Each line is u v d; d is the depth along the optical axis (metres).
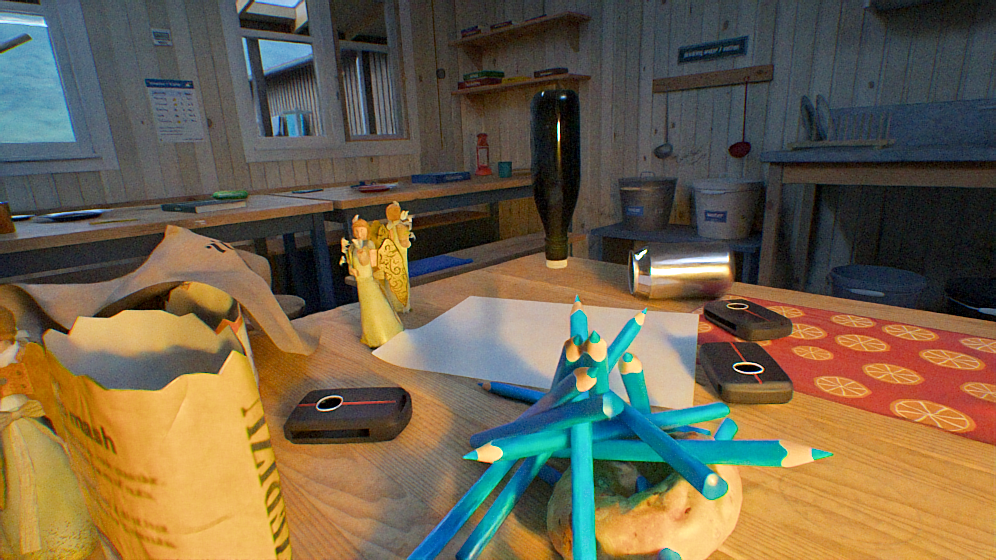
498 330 0.526
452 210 3.917
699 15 2.472
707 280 0.571
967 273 1.989
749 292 0.619
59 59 2.236
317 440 0.331
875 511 0.256
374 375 0.436
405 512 0.270
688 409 0.273
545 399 0.225
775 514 0.257
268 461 0.164
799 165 1.825
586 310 0.577
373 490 0.289
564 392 0.198
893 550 0.232
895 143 2.043
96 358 0.202
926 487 0.271
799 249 2.341
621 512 0.193
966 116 1.878
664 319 0.537
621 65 2.820
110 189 2.390
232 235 1.765
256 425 0.159
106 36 2.289
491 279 0.730
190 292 0.387
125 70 2.354
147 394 0.135
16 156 2.128
